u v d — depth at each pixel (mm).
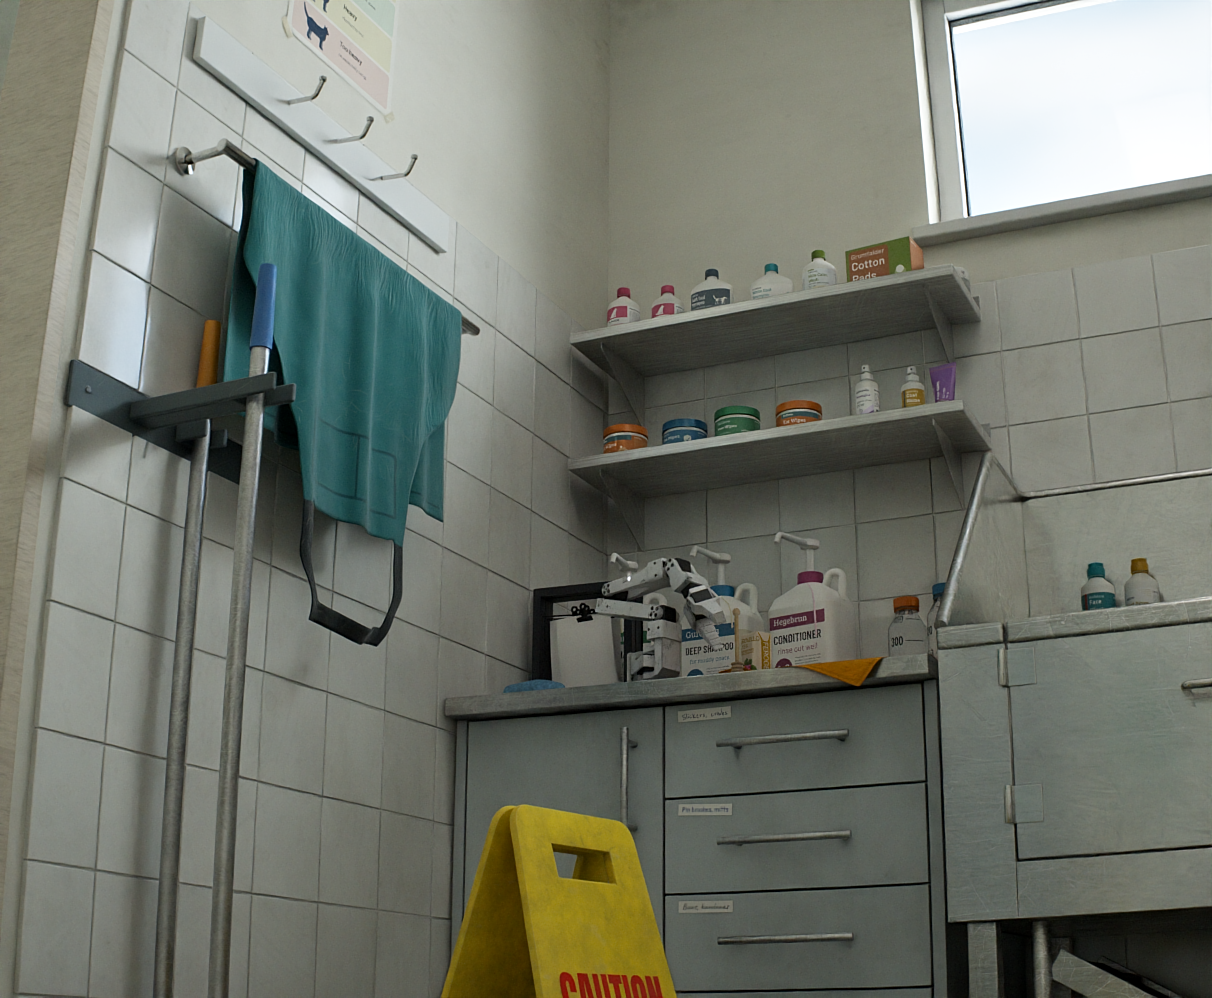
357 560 2409
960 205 3222
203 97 2194
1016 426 2931
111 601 1906
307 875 2187
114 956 1818
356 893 2287
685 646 2868
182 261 2113
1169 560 2717
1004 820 2086
